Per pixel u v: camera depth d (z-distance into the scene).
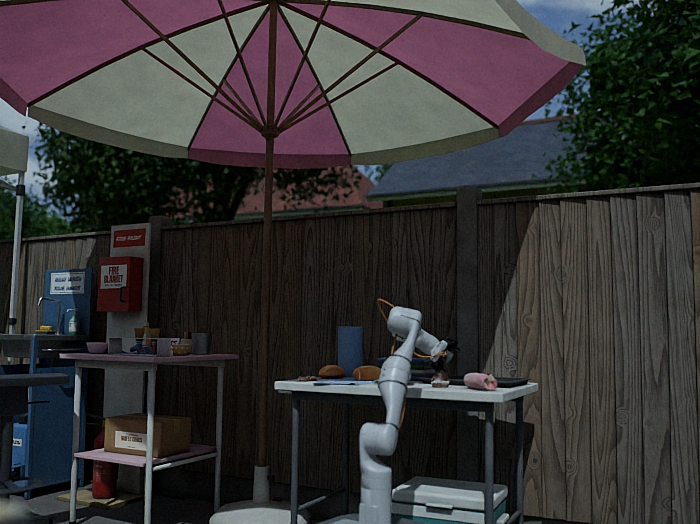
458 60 3.373
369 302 3.267
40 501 3.516
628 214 2.752
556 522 2.784
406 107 4.003
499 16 2.730
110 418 3.159
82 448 3.877
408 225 3.208
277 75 3.915
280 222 3.549
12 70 3.190
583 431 2.754
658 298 2.670
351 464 3.230
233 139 4.440
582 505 2.727
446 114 3.985
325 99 4.129
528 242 2.932
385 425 2.029
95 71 3.569
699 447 2.546
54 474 3.701
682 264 2.640
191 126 4.319
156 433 3.038
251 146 4.497
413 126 4.145
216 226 3.742
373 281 3.259
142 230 3.797
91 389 4.072
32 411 3.593
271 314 3.516
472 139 4.070
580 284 2.816
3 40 2.931
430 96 3.880
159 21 3.275
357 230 3.327
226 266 3.682
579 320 2.803
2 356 4.498
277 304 3.509
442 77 3.651
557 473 2.785
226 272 3.678
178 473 3.731
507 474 2.879
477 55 3.257
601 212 2.802
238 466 3.524
